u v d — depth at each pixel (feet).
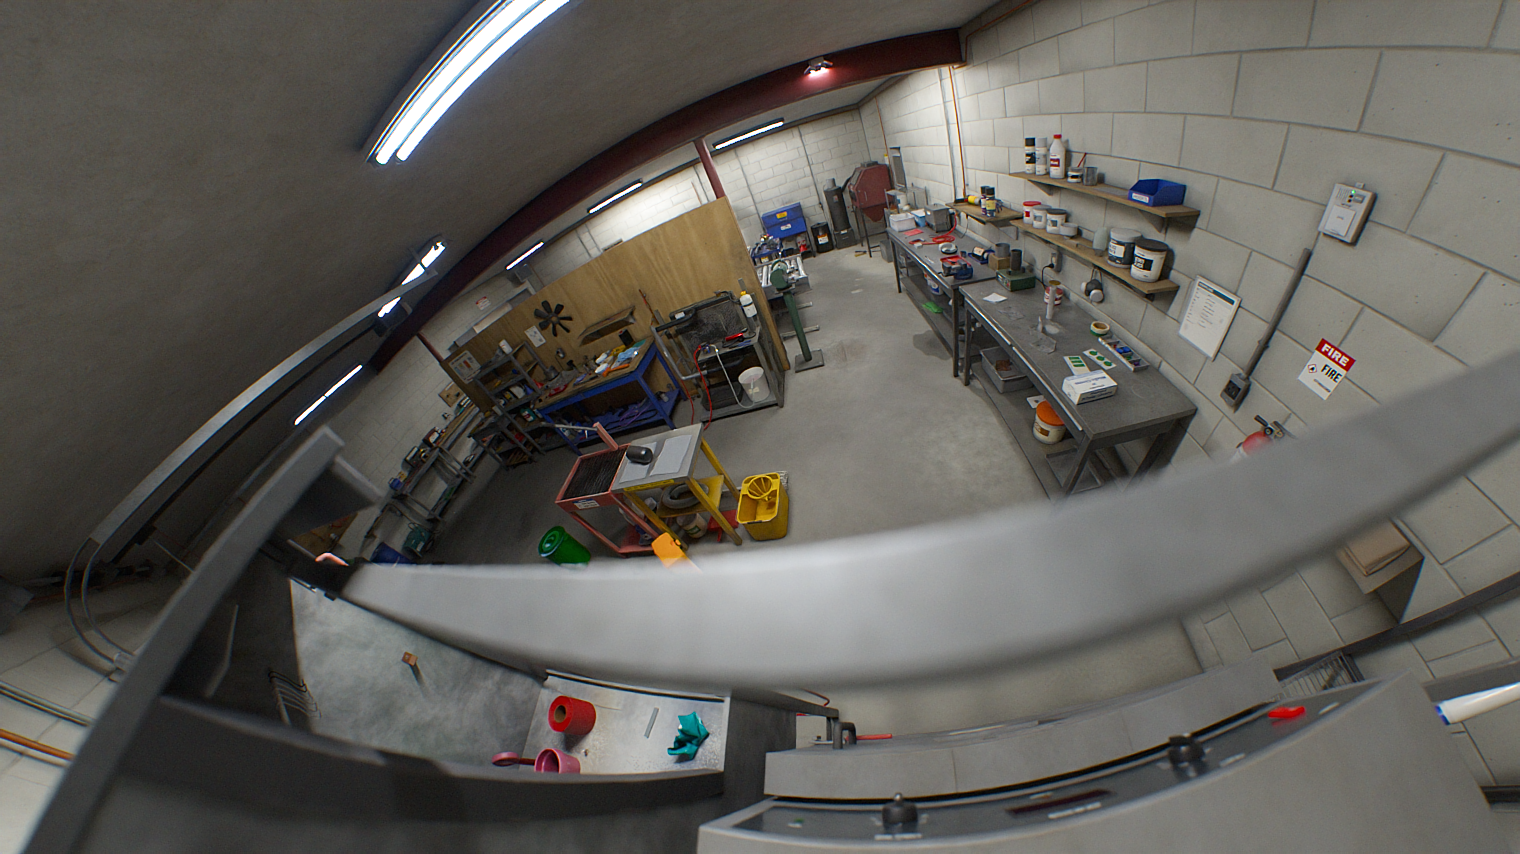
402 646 2.360
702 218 8.795
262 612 1.237
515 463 14.708
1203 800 0.380
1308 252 1.169
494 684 3.217
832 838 0.757
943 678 0.195
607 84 3.615
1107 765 0.883
